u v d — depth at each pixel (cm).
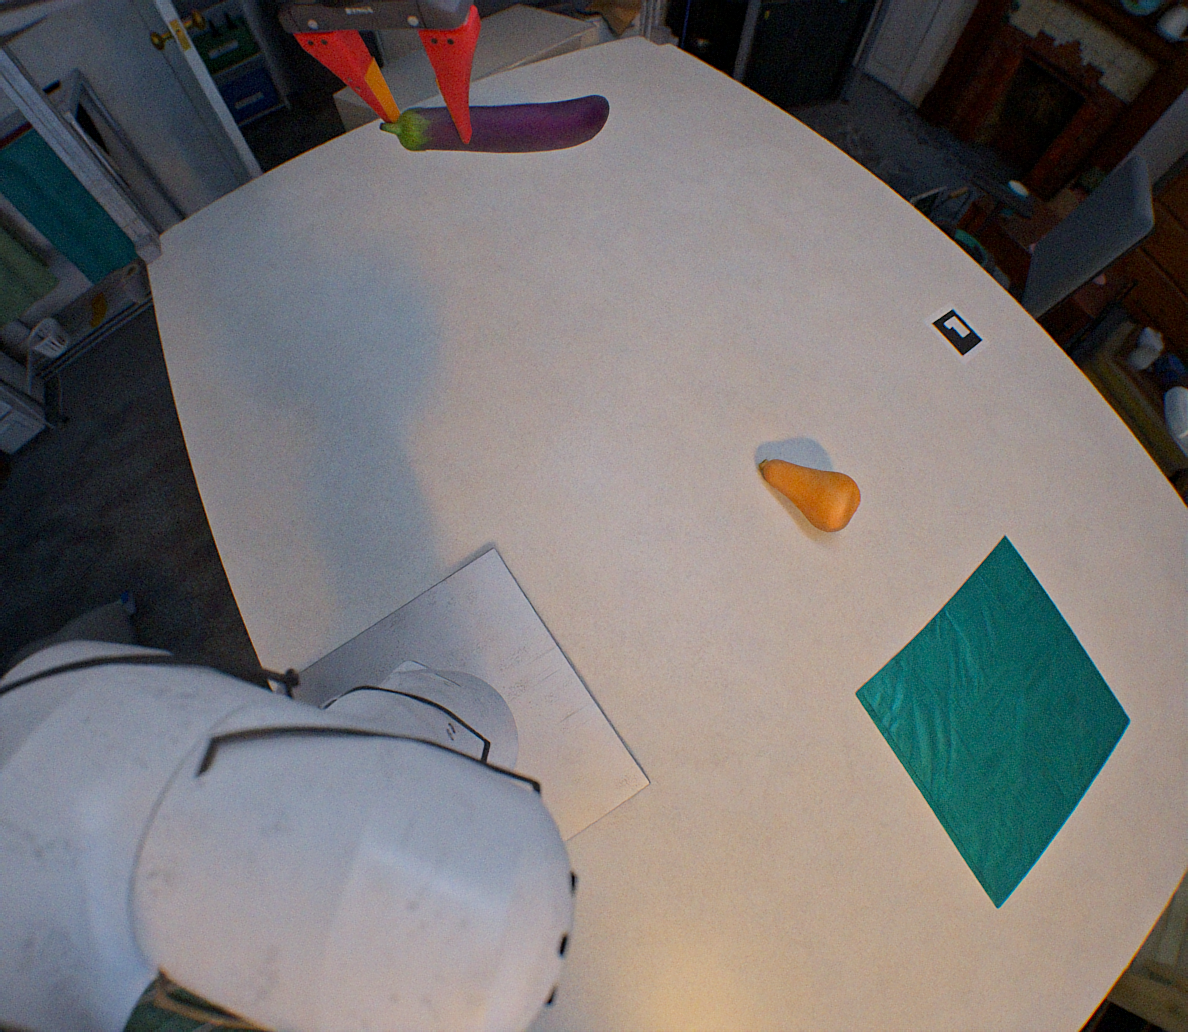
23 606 136.6
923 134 222.4
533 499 56.1
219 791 11.7
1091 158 163.3
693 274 67.4
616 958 40.0
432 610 51.0
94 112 119.4
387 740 15.6
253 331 65.9
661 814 44.9
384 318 65.5
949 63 196.9
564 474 57.1
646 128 81.0
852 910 40.5
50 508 149.8
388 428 59.5
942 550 53.2
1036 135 198.8
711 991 38.5
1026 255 123.0
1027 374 62.2
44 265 119.1
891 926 39.5
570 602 52.2
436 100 86.4
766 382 61.1
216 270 71.1
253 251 72.1
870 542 53.8
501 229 71.1
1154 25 110.7
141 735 12.3
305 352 64.0
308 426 59.9
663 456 57.7
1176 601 49.4
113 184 61.7
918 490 55.9
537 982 11.1
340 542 54.7
